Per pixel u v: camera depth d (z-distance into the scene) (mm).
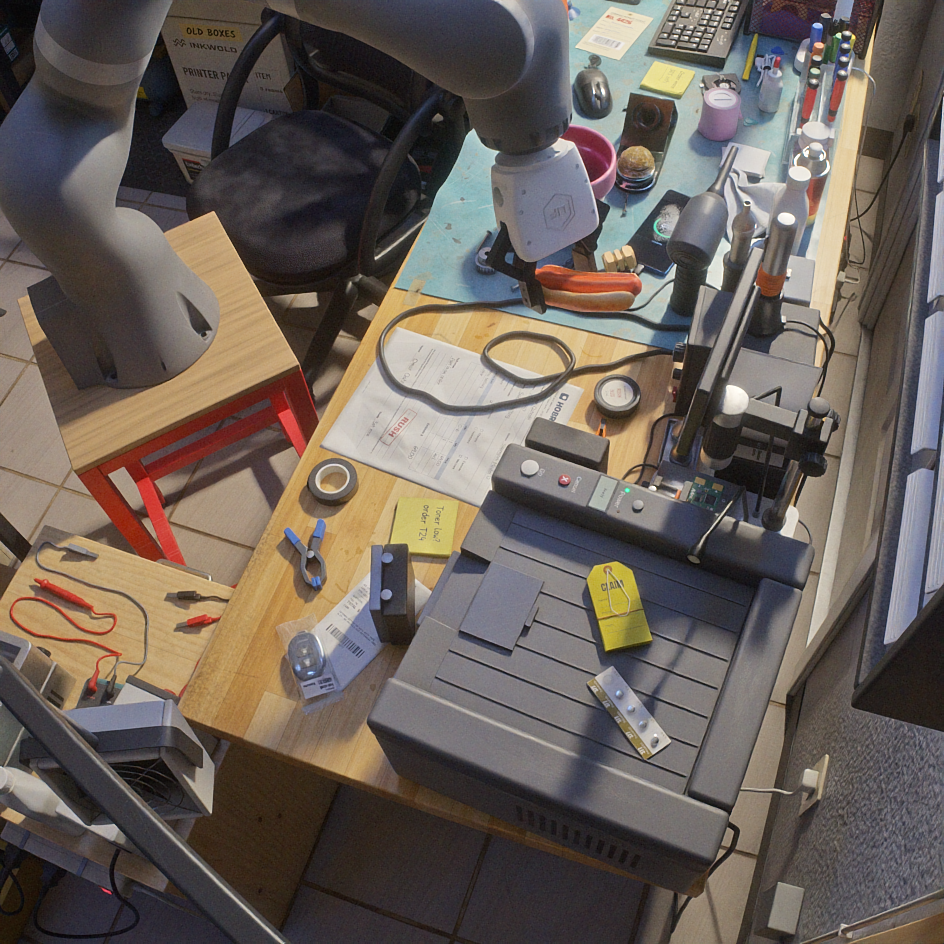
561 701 887
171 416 1417
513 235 969
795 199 1284
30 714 619
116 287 1312
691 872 820
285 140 2043
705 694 882
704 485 1124
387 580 1043
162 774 810
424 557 1152
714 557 925
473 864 1718
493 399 1267
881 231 2348
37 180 1120
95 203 1179
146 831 575
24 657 1177
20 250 2633
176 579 1394
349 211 1914
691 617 923
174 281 1397
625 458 1209
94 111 1147
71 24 962
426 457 1225
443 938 1650
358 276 2300
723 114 1463
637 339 1304
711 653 901
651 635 916
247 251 1901
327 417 1267
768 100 1522
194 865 563
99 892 1712
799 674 1755
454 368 1297
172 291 1395
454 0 785
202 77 2689
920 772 895
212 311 1491
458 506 1186
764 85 1507
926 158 736
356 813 1777
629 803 805
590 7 1728
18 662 1174
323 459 1232
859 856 1020
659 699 882
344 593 1132
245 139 2059
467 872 1710
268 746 1039
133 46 1009
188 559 2080
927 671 453
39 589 1396
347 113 2740
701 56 1604
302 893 1702
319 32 1950
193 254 1593
